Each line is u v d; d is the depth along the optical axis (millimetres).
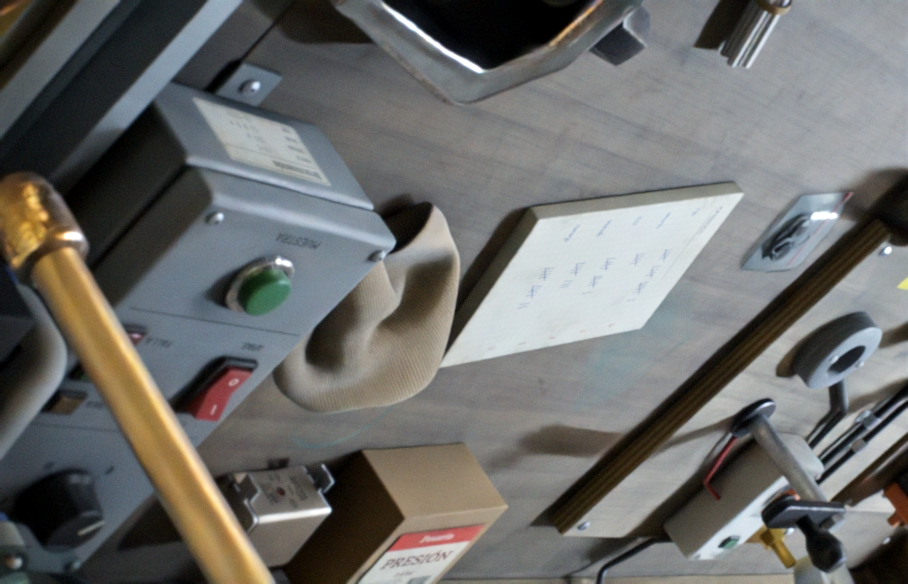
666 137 948
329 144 763
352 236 723
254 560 342
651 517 1329
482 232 916
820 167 1081
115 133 652
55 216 369
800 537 1646
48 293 365
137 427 351
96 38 645
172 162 660
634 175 960
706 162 994
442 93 732
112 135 652
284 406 936
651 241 1006
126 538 946
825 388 1329
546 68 754
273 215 682
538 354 1057
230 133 697
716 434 1274
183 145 662
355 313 838
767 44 934
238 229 674
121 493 771
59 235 367
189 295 688
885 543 1825
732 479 1329
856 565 1835
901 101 1075
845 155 1088
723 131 978
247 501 949
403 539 1019
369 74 764
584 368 1108
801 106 1008
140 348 696
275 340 748
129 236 665
